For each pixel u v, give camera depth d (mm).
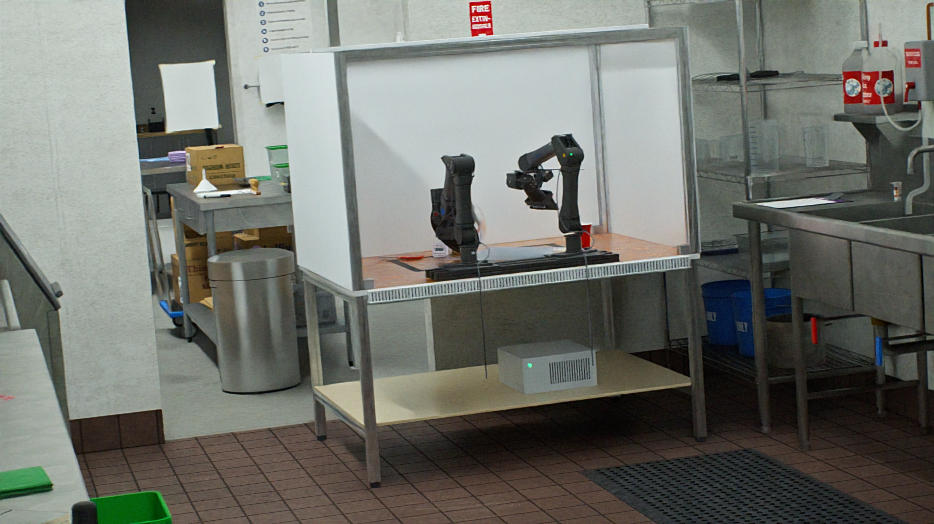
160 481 7431
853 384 8038
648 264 7258
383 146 7967
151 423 8110
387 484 7114
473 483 7034
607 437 7638
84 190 7945
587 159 8231
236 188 10097
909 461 6899
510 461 7343
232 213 9644
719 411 7977
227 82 17930
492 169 8113
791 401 8074
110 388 8054
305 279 7865
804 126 8258
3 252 7094
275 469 7494
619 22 8480
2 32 7797
